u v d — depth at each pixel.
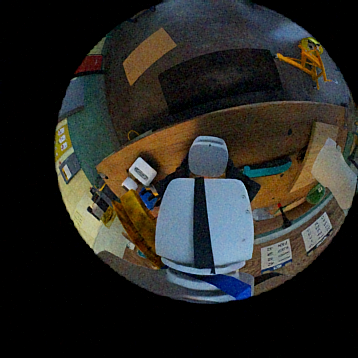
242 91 0.833
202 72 0.763
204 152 0.138
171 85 0.840
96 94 0.541
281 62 0.533
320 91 0.483
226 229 0.053
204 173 0.158
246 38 0.453
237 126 0.160
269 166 0.175
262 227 0.366
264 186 0.234
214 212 0.068
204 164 0.149
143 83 0.806
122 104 0.927
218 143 0.146
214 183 0.102
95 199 0.363
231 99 0.894
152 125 1.091
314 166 0.162
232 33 0.437
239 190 0.091
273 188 0.239
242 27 0.338
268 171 0.180
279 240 0.235
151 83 0.817
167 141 0.184
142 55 0.568
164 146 0.191
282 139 0.161
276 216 0.385
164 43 0.517
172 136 0.178
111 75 0.608
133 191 0.197
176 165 0.213
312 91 0.570
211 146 0.133
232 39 0.498
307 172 0.185
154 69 0.723
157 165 0.220
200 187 0.095
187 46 0.583
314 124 0.120
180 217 0.063
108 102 0.873
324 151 0.125
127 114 1.012
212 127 0.165
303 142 0.156
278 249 0.182
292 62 0.425
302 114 0.126
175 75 0.781
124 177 0.284
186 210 0.069
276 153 0.179
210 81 0.812
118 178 0.305
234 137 0.170
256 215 0.274
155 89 0.860
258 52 0.543
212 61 0.690
